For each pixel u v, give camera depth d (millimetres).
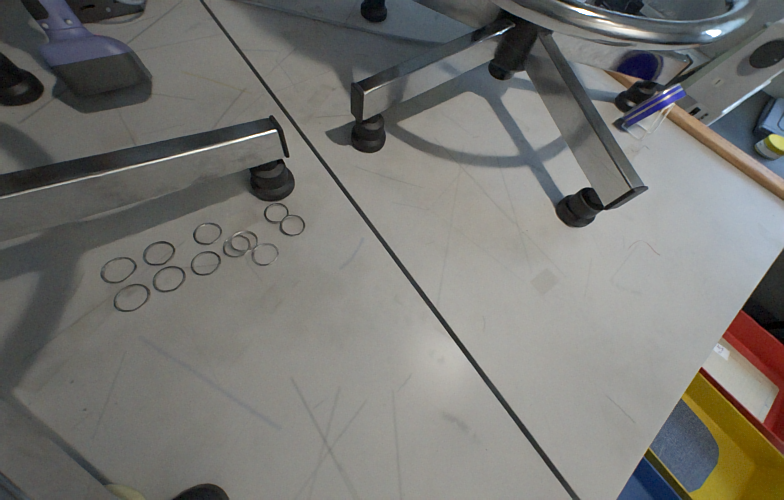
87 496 179
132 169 244
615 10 1366
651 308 389
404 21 593
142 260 312
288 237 350
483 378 329
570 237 420
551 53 409
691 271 427
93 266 303
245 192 367
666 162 528
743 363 664
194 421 261
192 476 246
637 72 513
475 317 344
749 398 630
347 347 307
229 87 439
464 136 477
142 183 259
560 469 291
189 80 432
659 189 494
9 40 409
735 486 556
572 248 412
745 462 578
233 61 464
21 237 304
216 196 358
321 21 548
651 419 327
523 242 403
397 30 576
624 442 312
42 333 272
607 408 324
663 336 374
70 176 227
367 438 275
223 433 260
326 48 517
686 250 444
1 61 344
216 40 478
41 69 397
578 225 422
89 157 237
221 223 344
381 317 326
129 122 384
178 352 281
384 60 529
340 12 570
